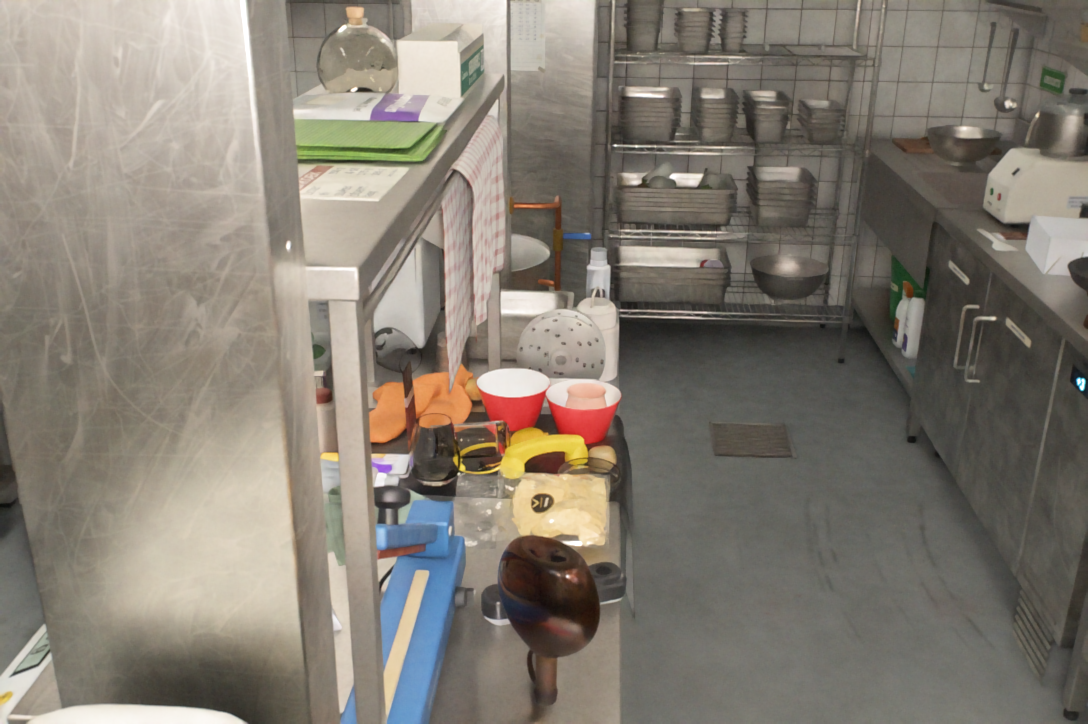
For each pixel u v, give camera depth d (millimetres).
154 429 827
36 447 839
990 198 3541
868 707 2662
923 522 3494
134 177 753
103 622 898
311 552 906
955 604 3072
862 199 4493
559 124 4131
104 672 917
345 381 926
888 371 4685
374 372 2217
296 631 890
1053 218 3128
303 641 894
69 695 929
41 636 1351
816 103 4705
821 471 3815
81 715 829
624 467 1904
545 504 1650
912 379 4085
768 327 5188
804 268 4992
